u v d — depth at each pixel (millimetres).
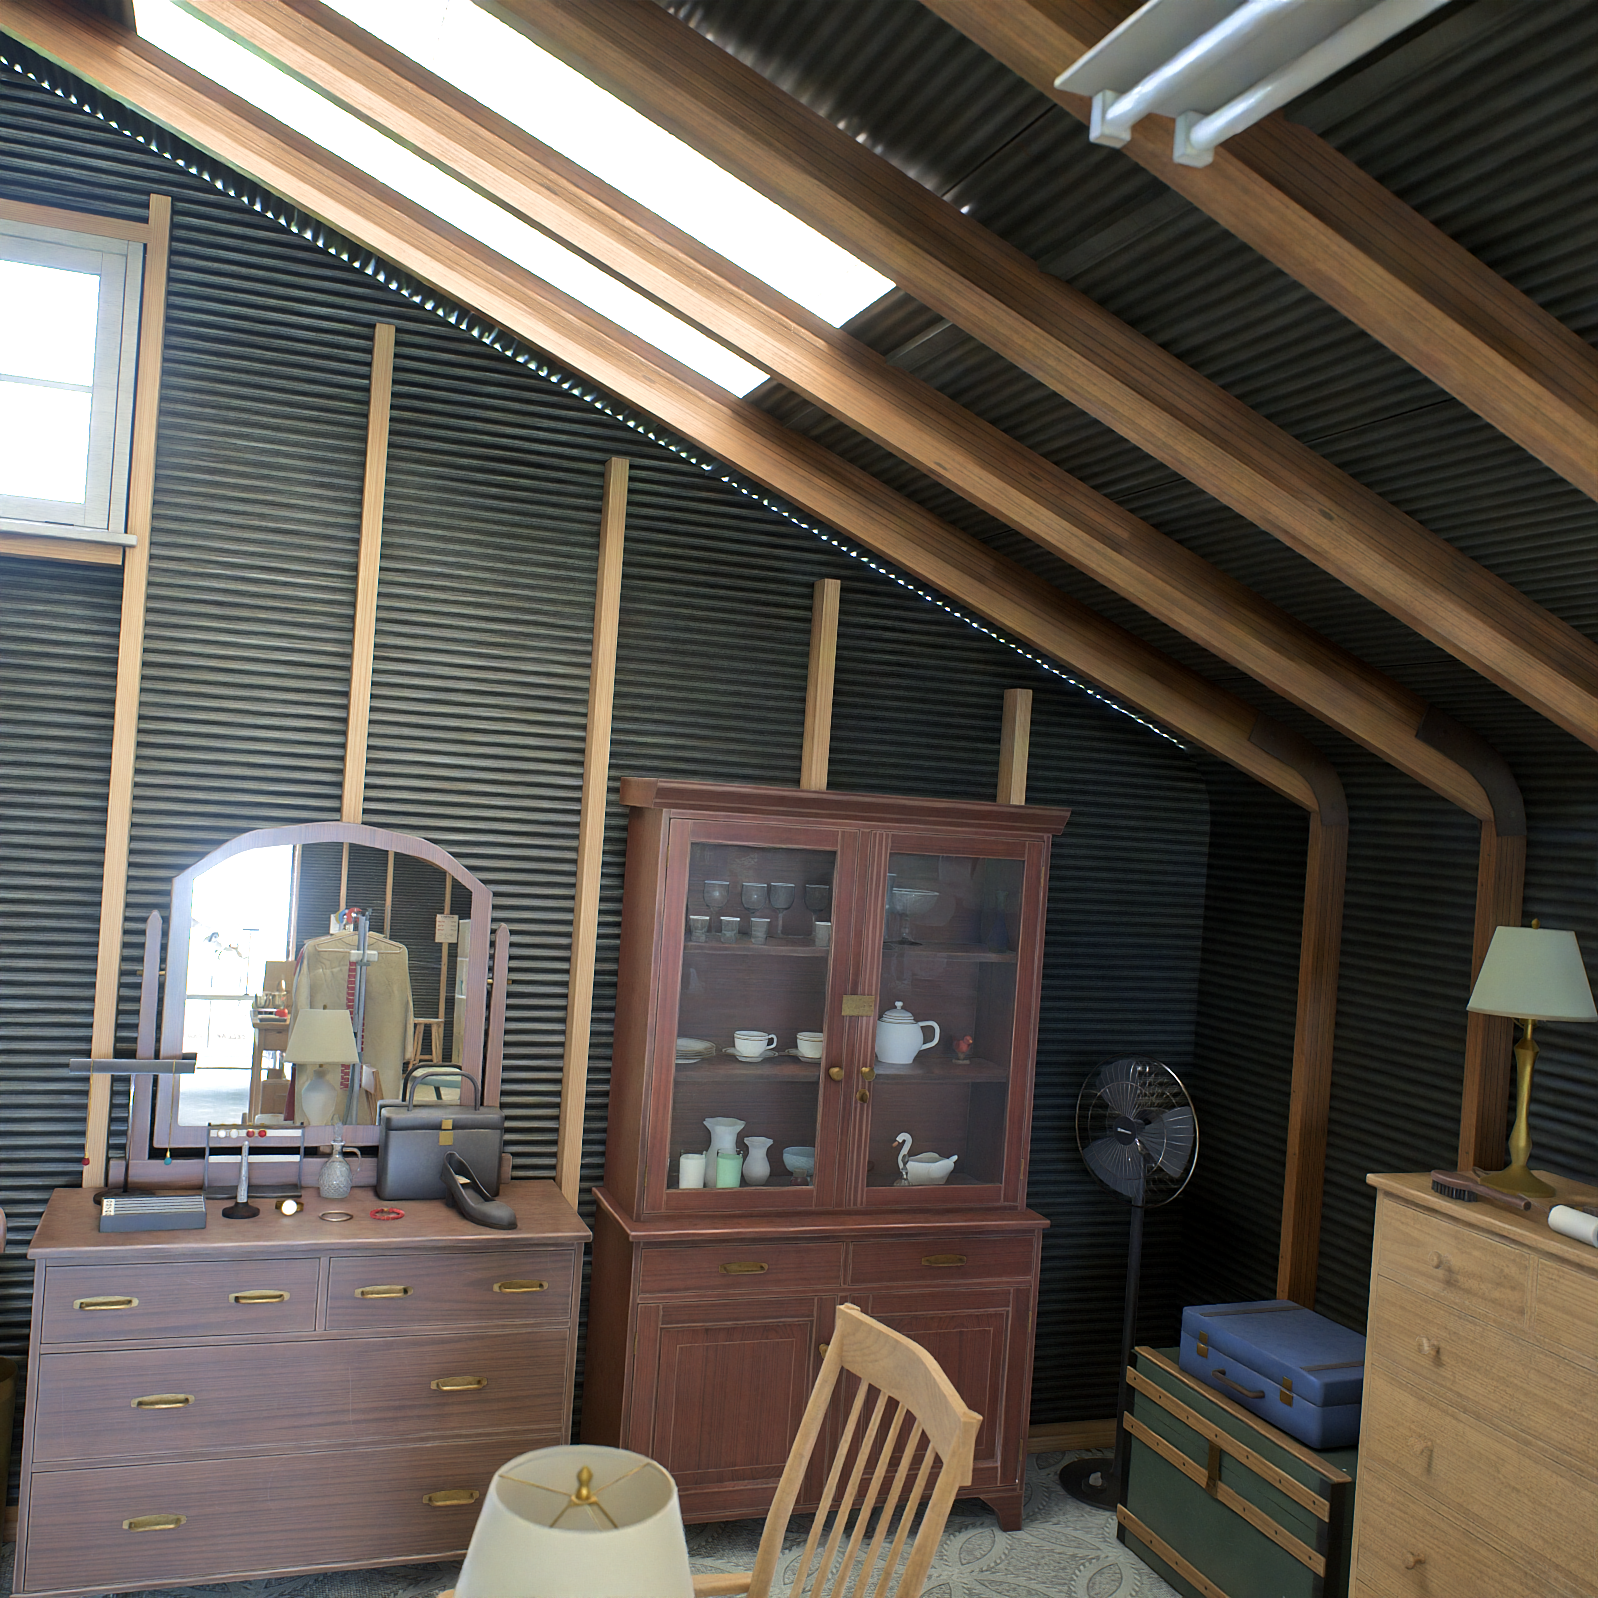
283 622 3824
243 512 3786
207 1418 3269
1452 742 3480
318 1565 3350
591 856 4003
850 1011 3869
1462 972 3735
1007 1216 3991
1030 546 3657
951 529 3727
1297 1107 4125
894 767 4386
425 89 2700
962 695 4448
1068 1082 4597
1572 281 1926
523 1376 3493
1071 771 4575
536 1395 3504
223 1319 3275
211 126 3150
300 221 3720
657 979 3704
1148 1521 3847
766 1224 3760
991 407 3024
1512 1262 2822
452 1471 3445
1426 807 3864
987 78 2055
